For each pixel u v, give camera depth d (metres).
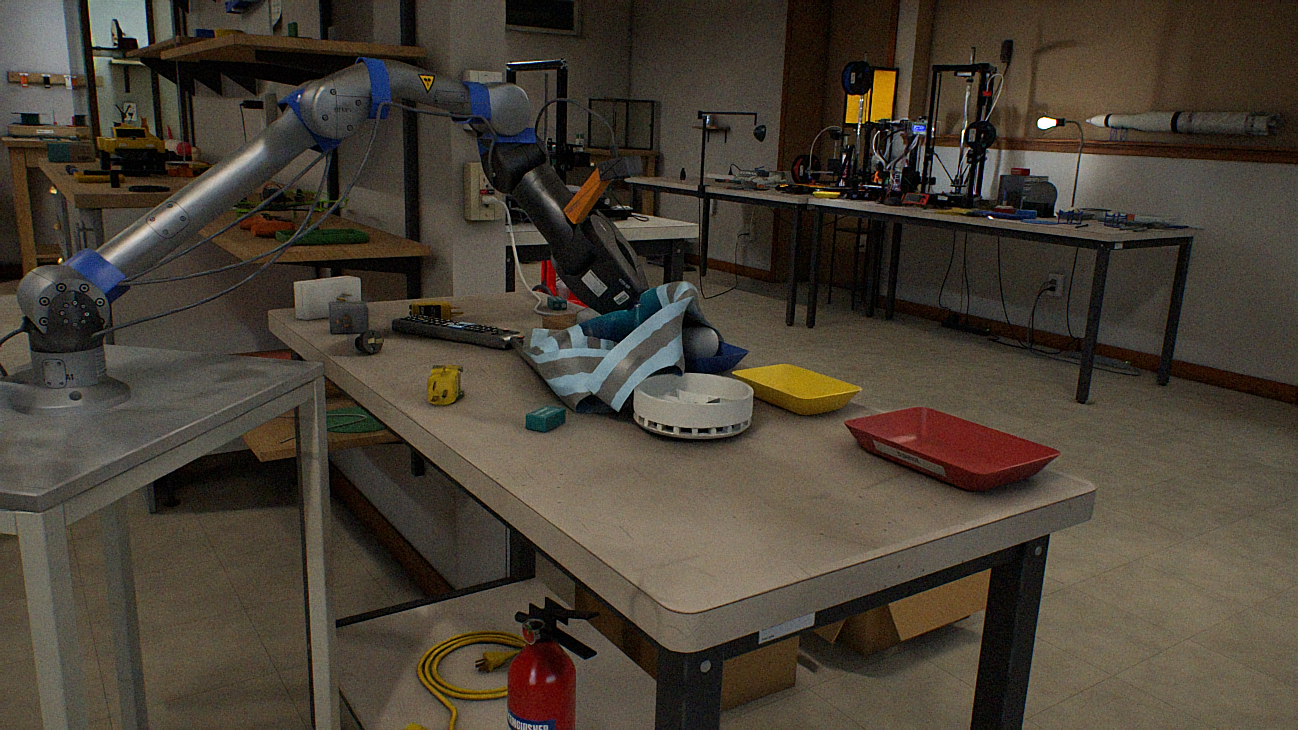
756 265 7.366
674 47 7.941
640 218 2.580
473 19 1.919
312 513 1.223
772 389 1.141
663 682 0.745
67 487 0.793
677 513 0.837
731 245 7.592
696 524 0.816
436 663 1.634
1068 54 5.245
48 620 0.791
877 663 2.107
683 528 0.807
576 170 8.437
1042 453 0.959
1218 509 3.067
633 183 6.877
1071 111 5.264
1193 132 4.643
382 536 2.581
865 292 6.933
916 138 5.272
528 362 1.302
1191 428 3.927
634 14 8.370
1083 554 2.698
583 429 1.056
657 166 8.320
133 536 2.595
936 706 1.957
